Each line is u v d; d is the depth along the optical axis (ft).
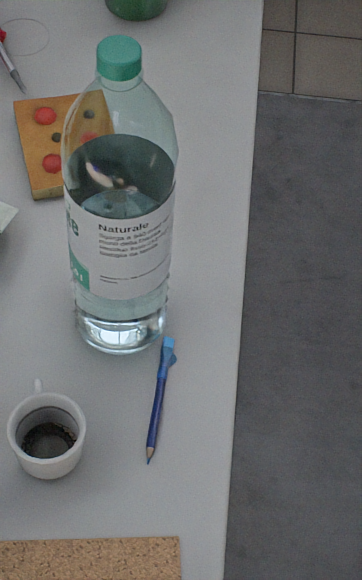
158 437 2.710
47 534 2.537
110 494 2.608
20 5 3.724
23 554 2.494
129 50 2.073
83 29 3.662
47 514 2.568
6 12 3.698
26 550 2.500
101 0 3.762
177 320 2.935
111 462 2.661
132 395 2.782
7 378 2.796
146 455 2.678
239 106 3.465
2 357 2.835
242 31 3.695
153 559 2.502
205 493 2.622
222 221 3.162
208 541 2.546
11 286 2.979
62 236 3.098
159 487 2.626
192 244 3.102
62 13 3.708
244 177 3.274
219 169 3.290
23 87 3.386
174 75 3.541
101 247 2.415
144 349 2.872
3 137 3.330
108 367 2.831
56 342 2.872
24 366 2.821
